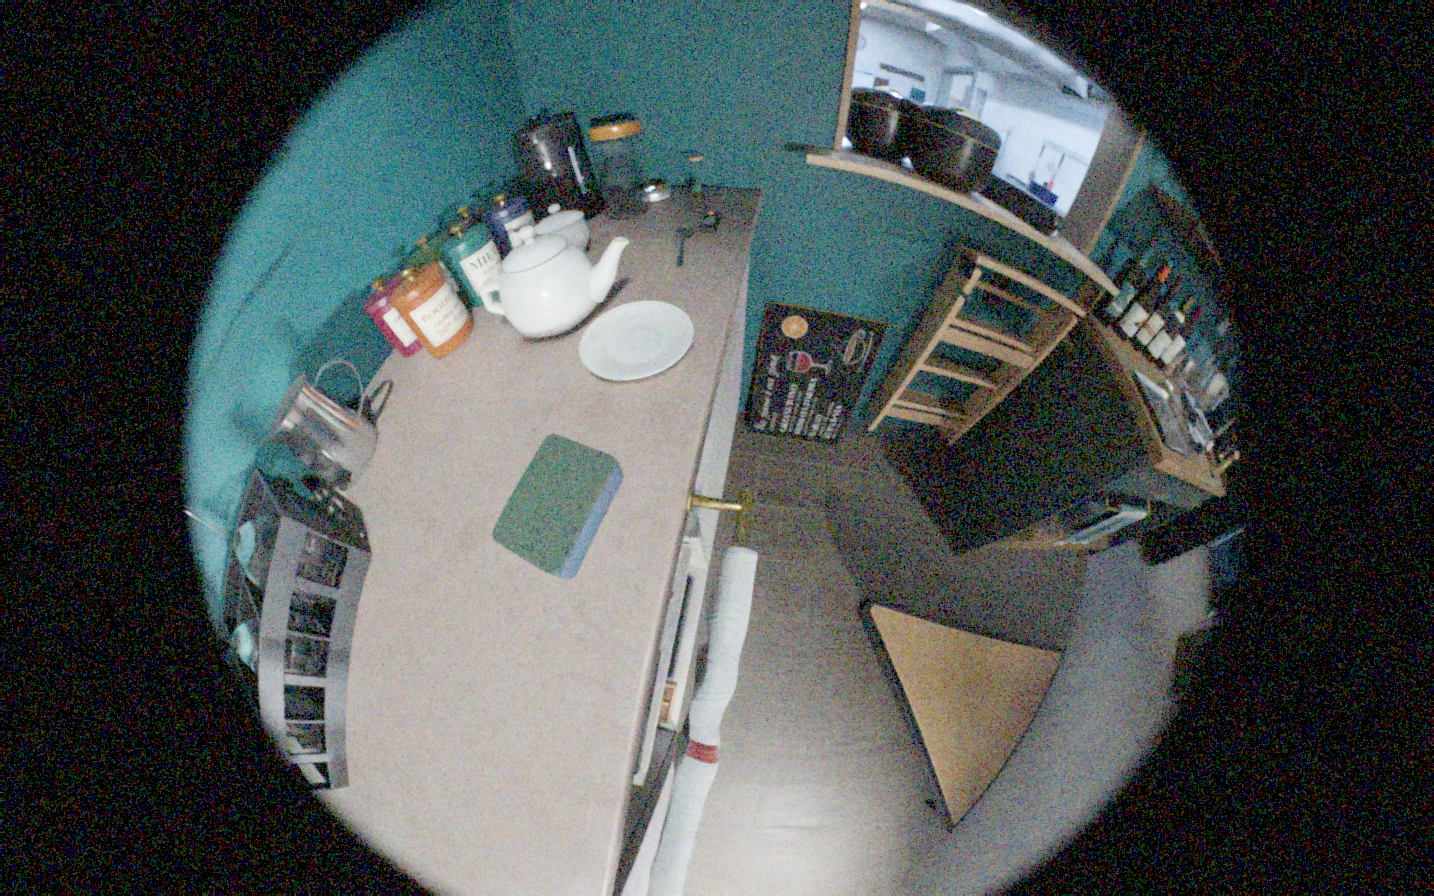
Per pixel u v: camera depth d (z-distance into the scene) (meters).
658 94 0.407
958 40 0.735
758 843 0.540
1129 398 0.350
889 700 0.800
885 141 0.446
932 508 1.144
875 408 1.091
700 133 0.486
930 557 1.047
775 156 0.513
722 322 0.340
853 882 0.373
